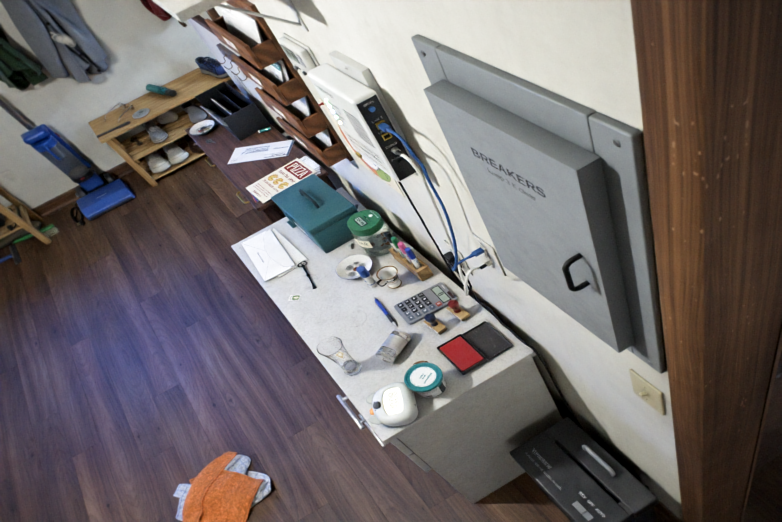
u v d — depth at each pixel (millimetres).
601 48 529
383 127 1106
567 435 1779
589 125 612
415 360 1643
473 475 1918
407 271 1865
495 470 1970
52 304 3446
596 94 585
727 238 623
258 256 2088
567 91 621
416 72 912
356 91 1091
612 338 934
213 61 3709
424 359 1637
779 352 932
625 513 1600
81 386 2956
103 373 2973
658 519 1886
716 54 436
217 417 2609
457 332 1665
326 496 2237
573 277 875
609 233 733
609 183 662
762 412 1121
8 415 2964
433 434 1628
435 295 1757
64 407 2896
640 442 1491
